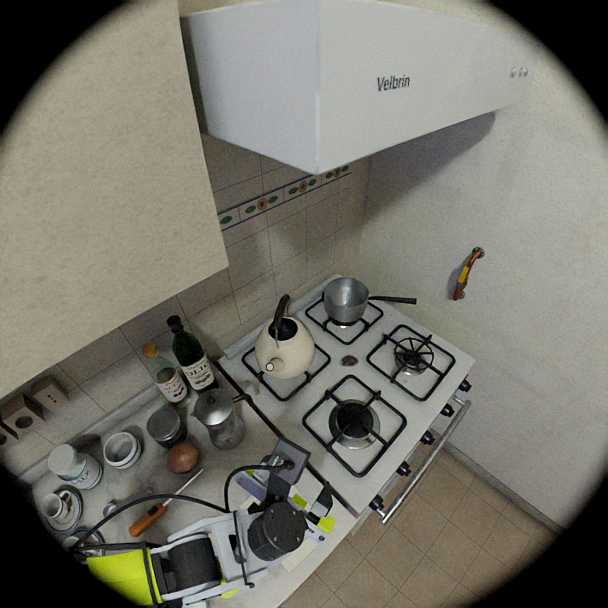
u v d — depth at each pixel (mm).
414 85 252
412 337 1017
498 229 840
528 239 789
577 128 572
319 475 734
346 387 889
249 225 794
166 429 709
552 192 687
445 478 1470
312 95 191
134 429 785
